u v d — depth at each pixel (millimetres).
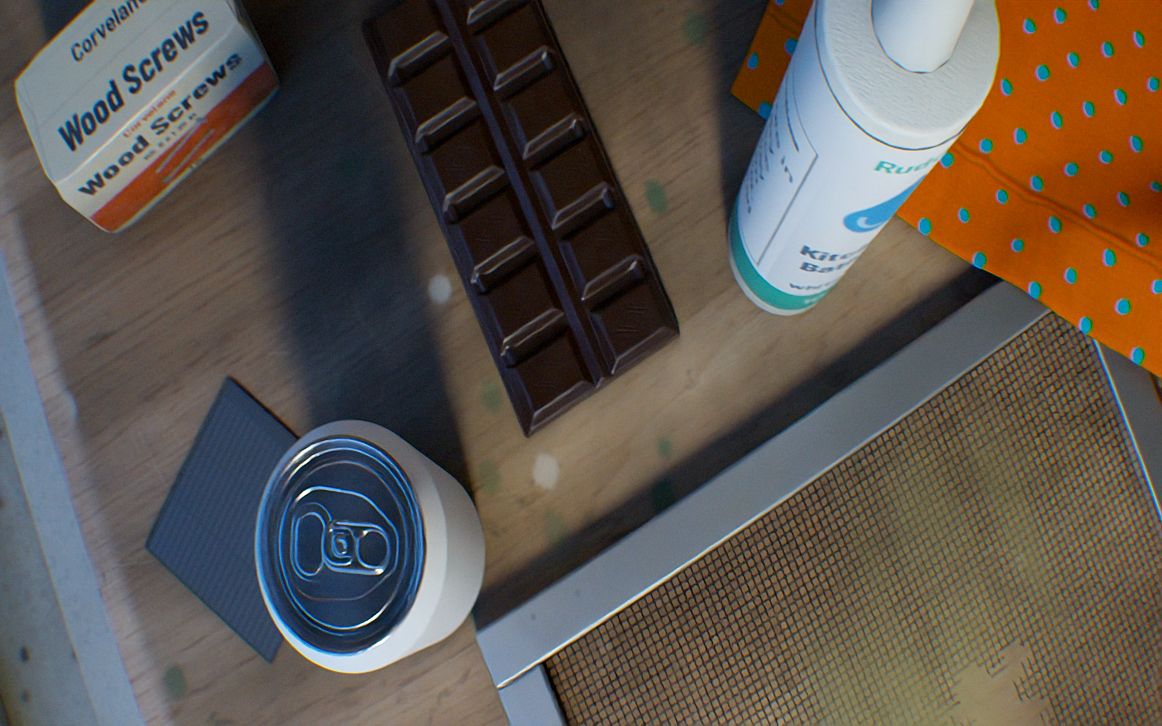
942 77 294
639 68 518
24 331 511
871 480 498
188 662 494
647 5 522
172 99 458
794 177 368
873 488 498
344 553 344
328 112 519
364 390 505
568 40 520
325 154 516
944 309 505
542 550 496
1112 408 490
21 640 589
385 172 515
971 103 295
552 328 502
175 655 494
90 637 588
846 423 490
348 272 511
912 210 507
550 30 518
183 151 496
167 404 506
